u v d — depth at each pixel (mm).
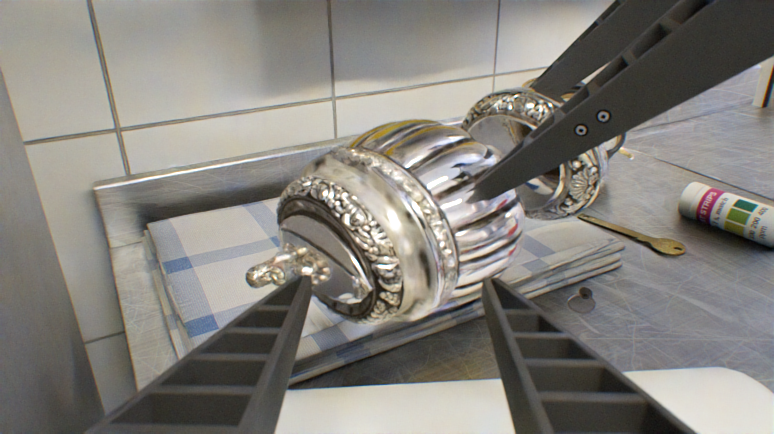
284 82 540
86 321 538
